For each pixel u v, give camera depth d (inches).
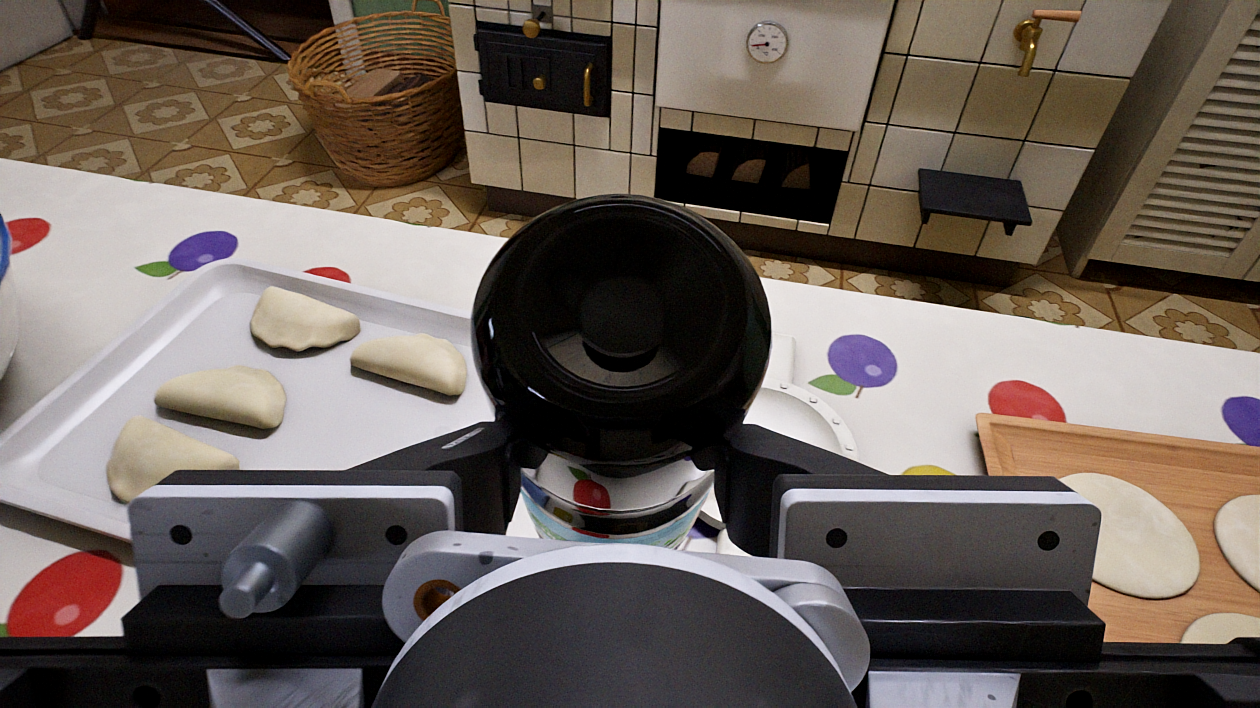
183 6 111.57
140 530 4.16
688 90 61.16
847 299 21.98
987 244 66.23
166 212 24.03
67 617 14.61
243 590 3.48
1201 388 19.83
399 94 70.93
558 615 2.74
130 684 3.93
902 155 62.45
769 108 60.75
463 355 19.80
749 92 60.22
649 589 2.90
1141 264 68.85
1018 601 4.16
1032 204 62.95
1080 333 21.21
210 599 4.10
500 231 74.73
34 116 87.64
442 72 87.03
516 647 2.61
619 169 68.85
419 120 74.74
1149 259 68.38
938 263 70.32
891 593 4.22
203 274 21.10
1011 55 55.76
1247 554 15.93
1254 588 15.45
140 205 24.26
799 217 68.87
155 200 24.48
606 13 59.75
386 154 79.70
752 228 71.97
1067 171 60.54
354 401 18.57
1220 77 57.85
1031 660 4.02
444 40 85.27
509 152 70.12
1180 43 59.94
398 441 17.73
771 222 69.27
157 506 4.13
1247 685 3.87
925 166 62.67
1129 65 54.60
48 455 17.19
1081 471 17.44
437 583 3.48
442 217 76.13
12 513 16.19
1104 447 17.87
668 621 2.71
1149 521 16.42
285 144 85.16
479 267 22.54
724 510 6.52
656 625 2.67
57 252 22.44
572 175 70.37
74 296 21.10
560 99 64.39
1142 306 69.28
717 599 2.95
